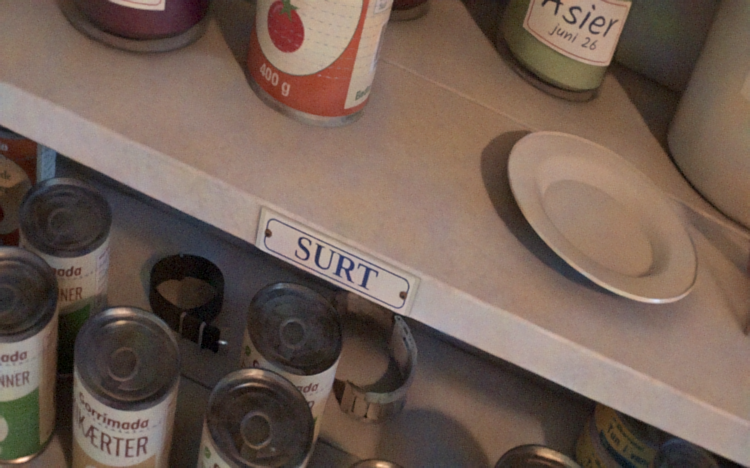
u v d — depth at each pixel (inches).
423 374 29.44
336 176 15.77
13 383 20.17
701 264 17.84
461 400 29.11
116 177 15.05
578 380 14.82
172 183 14.82
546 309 14.93
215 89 16.59
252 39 16.85
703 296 16.94
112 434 19.66
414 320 31.07
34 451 21.99
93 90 15.31
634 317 15.61
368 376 28.56
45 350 20.57
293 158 15.75
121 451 19.99
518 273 15.42
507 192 17.28
